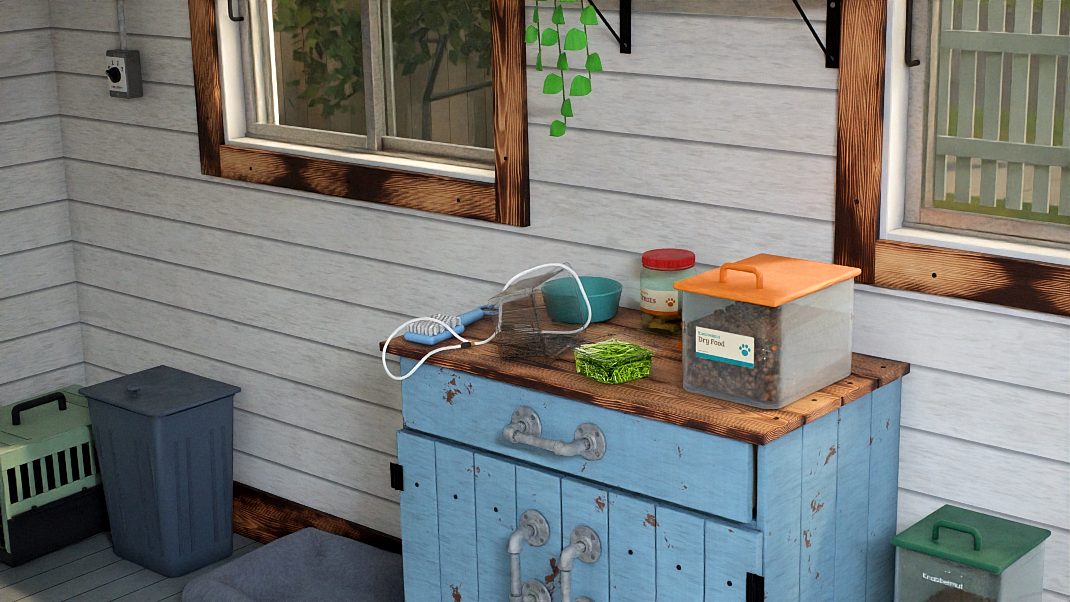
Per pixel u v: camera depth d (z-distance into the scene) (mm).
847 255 2799
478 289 3433
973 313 2686
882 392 2752
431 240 3495
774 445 2512
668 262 2935
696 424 2532
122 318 4336
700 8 2914
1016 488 2703
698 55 2938
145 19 3993
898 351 2795
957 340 2716
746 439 2474
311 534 3826
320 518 3932
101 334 4419
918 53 2713
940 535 2553
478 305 3443
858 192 2759
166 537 3886
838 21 2728
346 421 3812
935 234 2733
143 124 4090
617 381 2706
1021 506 2703
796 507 2592
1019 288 2603
